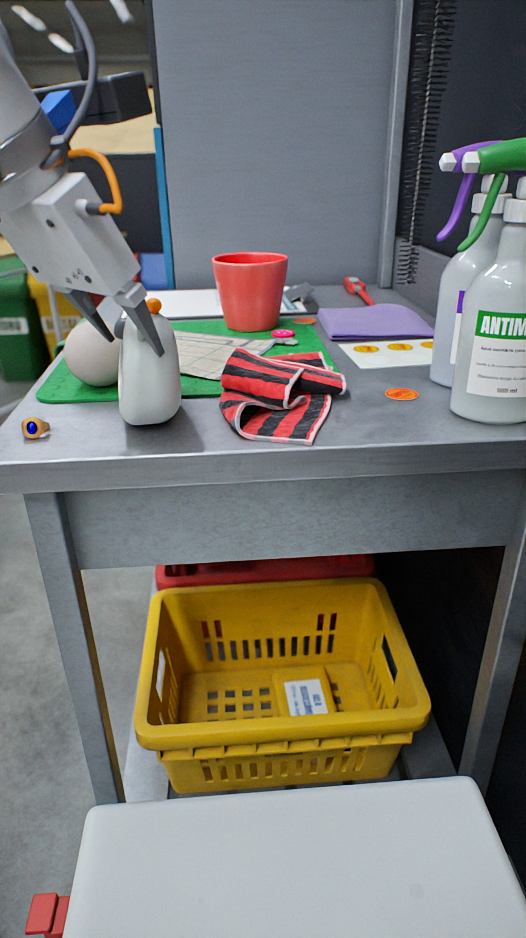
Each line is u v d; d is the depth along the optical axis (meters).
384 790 0.624
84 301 0.520
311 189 1.122
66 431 0.549
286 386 0.565
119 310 1.002
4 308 2.955
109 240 0.421
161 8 0.980
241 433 0.524
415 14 0.985
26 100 0.372
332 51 1.024
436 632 1.030
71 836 1.010
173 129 1.061
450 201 0.876
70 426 0.559
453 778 0.637
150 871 0.557
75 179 0.391
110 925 0.518
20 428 0.557
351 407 0.590
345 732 0.776
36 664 1.361
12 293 2.905
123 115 0.393
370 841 0.578
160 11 0.981
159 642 0.928
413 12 0.994
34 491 0.508
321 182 1.118
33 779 1.106
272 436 0.523
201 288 1.192
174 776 0.837
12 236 0.459
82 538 0.583
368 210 1.147
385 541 0.611
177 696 0.998
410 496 0.588
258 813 0.604
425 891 0.537
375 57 1.033
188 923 0.518
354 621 1.049
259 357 0.620
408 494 0.587
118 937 0.509
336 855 0.567
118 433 0.543
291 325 0.875
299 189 1.121
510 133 0.689
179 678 1.039
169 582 1.032
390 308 0.905
